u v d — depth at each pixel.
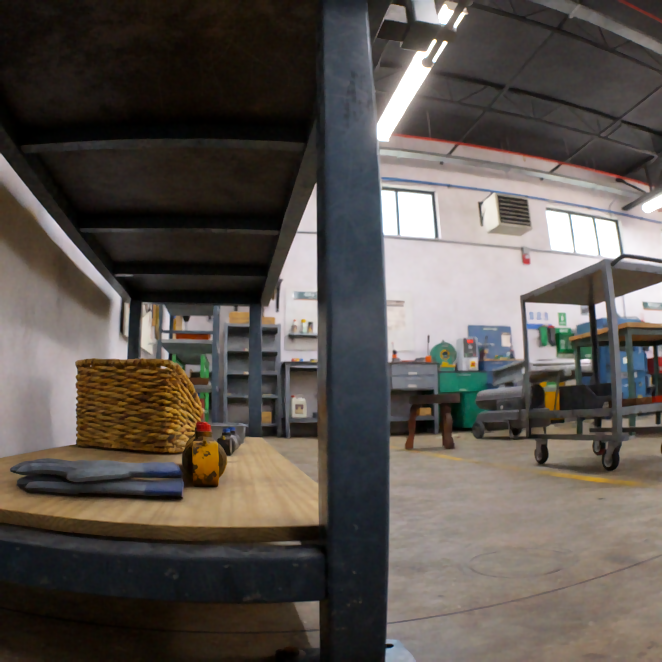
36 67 0.723
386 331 0.495
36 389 1.392
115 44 0.707
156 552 0.438
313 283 7.025
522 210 7.072
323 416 0.492
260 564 0.443
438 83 6.135
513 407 4.372
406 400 6.976
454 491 1.761
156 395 1.346
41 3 0.564
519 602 0.640
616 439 1.763
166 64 0.784
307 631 0.596
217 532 0.496
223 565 0.437
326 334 0.488
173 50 0.746
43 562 0.405
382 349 0.491
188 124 0.991
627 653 0.401
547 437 2.318
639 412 1.803
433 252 7.406
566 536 0.973
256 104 0.938
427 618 0.624
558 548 0.892
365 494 0.465
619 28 3.824
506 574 0.782
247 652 0.523
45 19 0.604
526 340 2.548
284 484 0.825
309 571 0.449
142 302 2.459
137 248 1.806
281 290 6.935
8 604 0.545
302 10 0.668
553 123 6.129
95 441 1.359
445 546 1.018
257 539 0.502
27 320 1.321
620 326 3.368
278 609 0.679
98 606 0.616
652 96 5.577
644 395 6.853
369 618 0.444
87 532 0.471
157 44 0.724
